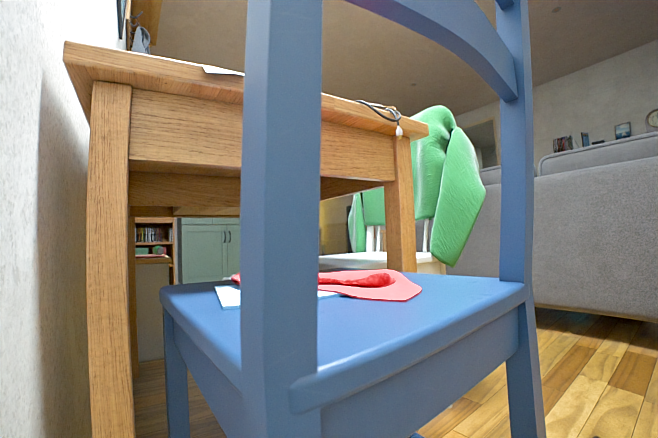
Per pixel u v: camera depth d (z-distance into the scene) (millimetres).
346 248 6127
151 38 2073
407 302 314
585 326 1516
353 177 651
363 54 3522
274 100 150
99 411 356
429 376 238
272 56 148
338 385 171
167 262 1559
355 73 3960
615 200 1228
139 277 1478
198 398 1110
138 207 1314
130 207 1294
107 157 389
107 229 383
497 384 1061
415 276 497
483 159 7690
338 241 6343
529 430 336
